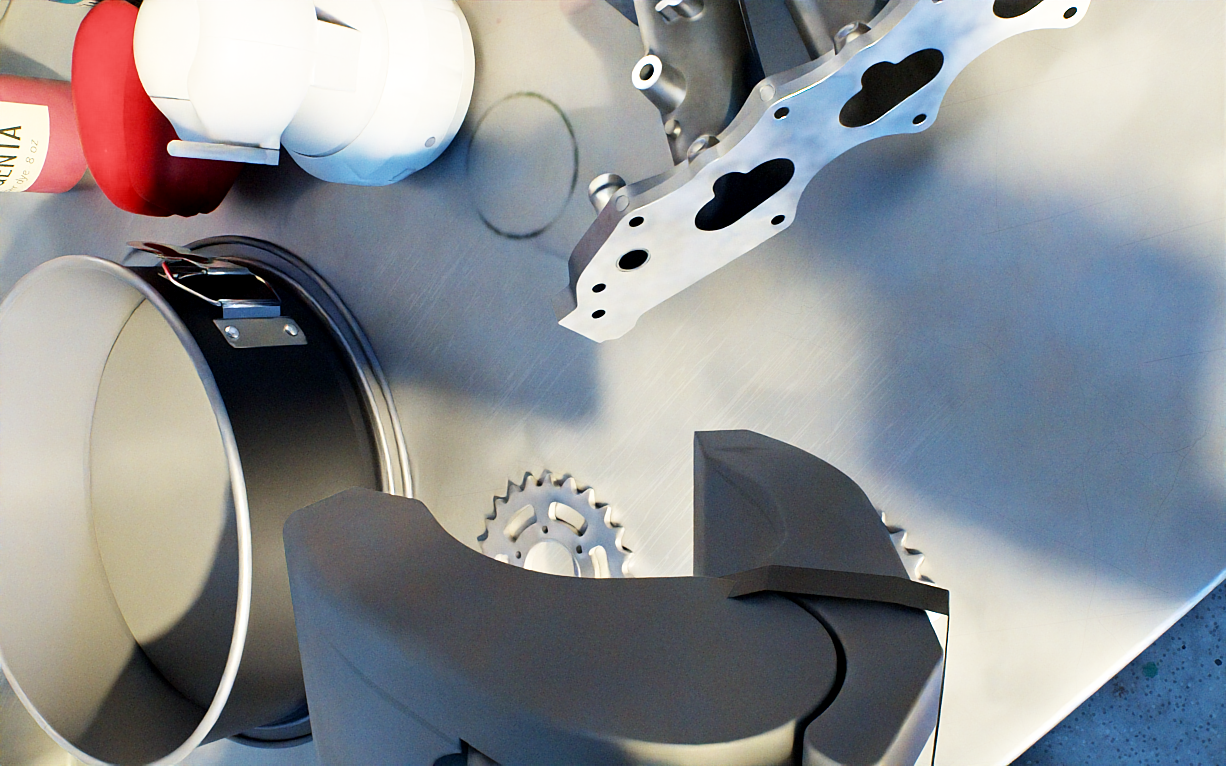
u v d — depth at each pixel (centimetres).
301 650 24.9
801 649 18.2
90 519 63.3
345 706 21.1
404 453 52.1
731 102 37.3
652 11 38.3
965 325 39.4
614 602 19.5
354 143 46.4
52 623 59.4
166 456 59.5
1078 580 37.9
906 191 40.1
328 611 20.6
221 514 57.6
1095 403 37.3
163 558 60.2
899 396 40.7
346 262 53.6
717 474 24.9
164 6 40.6
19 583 59.0
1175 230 35.6
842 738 16.3
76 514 62.6
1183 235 35.5
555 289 47.8
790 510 22.0
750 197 39.2
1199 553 35.9
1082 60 36.7
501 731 17.5
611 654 18.3
